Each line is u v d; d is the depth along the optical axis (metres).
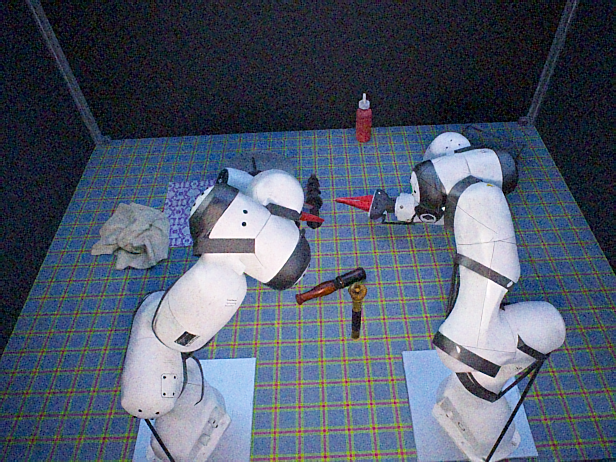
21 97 1.426
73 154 1.724
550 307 0.890
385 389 1.194
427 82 1.764
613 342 1.256
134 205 1.661
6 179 1.343
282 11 1.544
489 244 0.840
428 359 1.232
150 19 1.548
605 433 1.102
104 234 1.541
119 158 1.841
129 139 1.920
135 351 0.853
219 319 0.743
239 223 0.731
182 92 1.763
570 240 1.494
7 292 1.326
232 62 1.677
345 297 1.382
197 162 1.808
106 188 1.728
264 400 1.186
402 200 1.426
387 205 1.454
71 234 1.582
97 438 1.134
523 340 0.853
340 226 1.566
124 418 1.165
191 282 0.723
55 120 1.612
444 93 1.803
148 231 1.572
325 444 1.111
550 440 1.097
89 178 1.769
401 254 1.480
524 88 1.795
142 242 1.484
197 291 0.714
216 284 0.712
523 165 1.737
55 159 1.603
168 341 0.785
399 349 1.266
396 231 1.544
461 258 0.873
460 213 0.869
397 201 1.442
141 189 1.718
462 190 0.874
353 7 1.541
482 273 0.845
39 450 1.118
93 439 1.133
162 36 1.594
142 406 0.806
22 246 1.404
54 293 1.424
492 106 1.854
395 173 1.729
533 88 1.796
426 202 0.939
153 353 0.847
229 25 1.574
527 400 1.162
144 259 1.493
